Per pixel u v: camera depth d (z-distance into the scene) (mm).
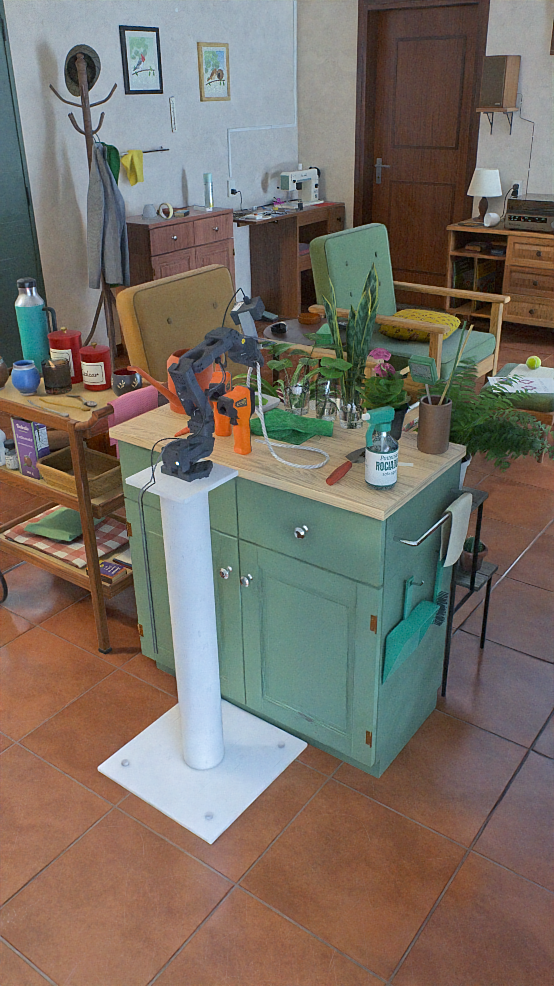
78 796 2023
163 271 5018
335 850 1867
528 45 5123
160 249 4946
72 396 2441
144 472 1775
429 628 2070
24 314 2537
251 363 1894
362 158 6057
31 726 2247
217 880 1802
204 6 5204
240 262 6132
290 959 1636
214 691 1990
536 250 5130
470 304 5774
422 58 5685
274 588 1954
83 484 2270
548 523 3229
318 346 2085
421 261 6255
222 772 2069
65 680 2420
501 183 5535
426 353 3841
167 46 5039
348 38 5787
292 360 5195
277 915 1724
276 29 5810
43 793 2033
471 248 5469
